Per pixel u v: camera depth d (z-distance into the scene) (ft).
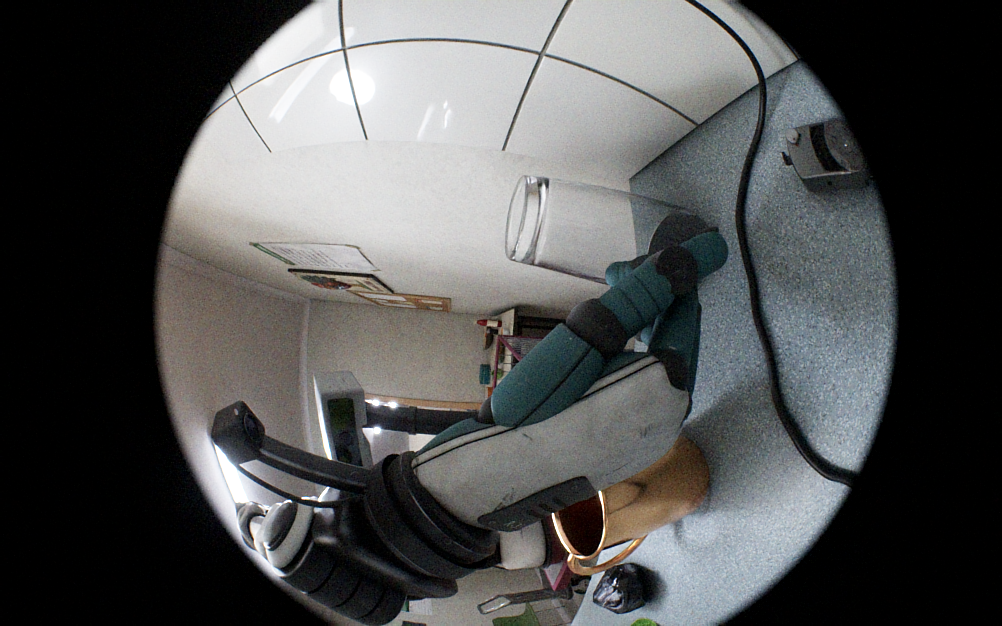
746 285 0.469
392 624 2.642
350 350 7.055
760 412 0.384
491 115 0.655
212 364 2.250
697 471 0.470
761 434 0.364
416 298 4.985
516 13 0.296
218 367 2.451
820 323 0.269
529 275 2.829
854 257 0.174
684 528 0.467
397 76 0.454
